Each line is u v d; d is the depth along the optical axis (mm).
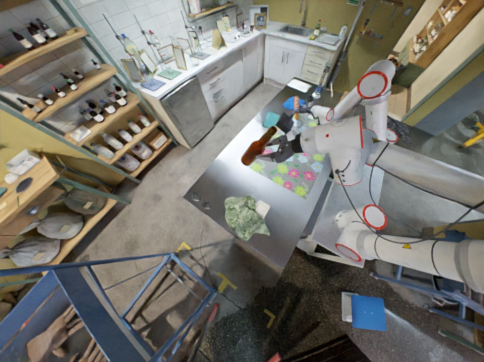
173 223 1603
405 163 319
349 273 1347
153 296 1283
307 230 1315
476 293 654
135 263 1413
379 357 1042
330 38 1817
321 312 1213
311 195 843
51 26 802
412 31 2993
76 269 539
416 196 1686
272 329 1168
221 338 1142
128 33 1171
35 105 898
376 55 1841
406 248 350
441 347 1035
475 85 1472
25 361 402
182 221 1613
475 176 252
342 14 1701
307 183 877
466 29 1698
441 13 2219
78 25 902
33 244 1110
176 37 1529
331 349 1038
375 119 619
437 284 1091
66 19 838
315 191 854
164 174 1893
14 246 1039
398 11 1406
